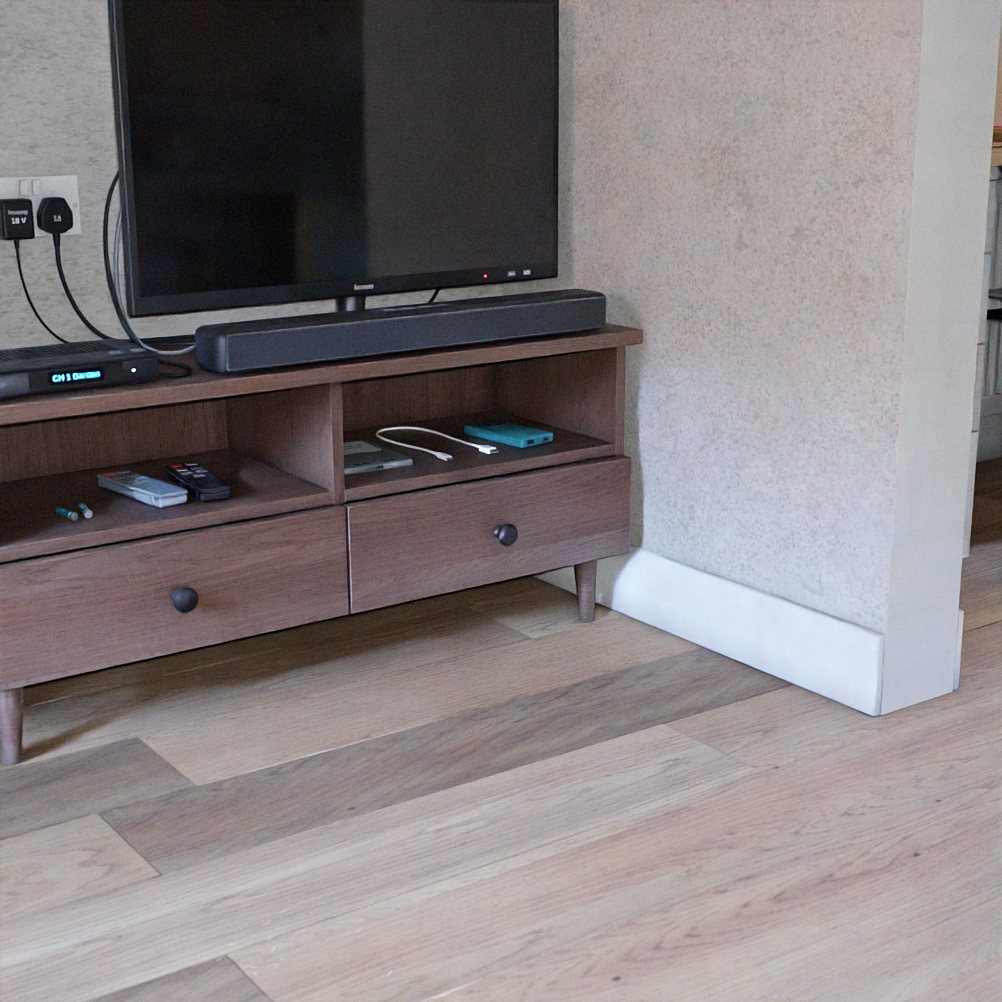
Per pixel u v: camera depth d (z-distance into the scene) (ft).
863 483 7.106
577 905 5.590
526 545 7.919
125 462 7.836
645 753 6.839
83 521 6.812
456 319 7.397
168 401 6.613
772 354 7.449
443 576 7.662
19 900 5.643
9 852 5.994
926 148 6.628
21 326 7.581
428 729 7.108
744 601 7.794
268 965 5.224
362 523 7.331
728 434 7.779
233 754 6.856
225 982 5.123
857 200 6.885
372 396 8.581
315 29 7.346
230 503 7.088
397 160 7.738
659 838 6.078
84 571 6.589
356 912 5.553
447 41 7.762
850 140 6.866
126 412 7.785
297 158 7.428
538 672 7.779
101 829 6.174
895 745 6.907
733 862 5.889
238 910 5.568
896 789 6.482
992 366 11.412
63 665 6.621
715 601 7.970
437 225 7.947
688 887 5.710
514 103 8.062
